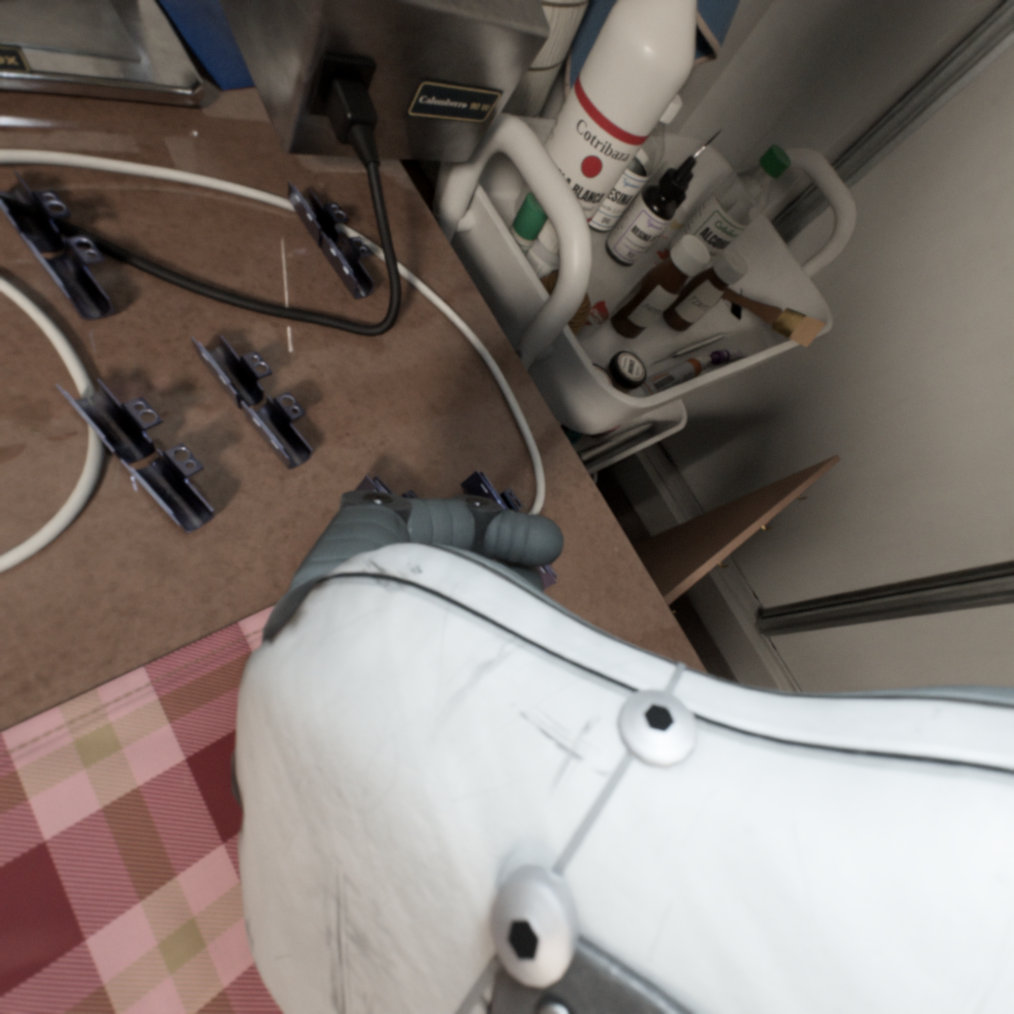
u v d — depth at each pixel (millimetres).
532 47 232
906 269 709
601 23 484
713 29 480
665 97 382
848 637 934
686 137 593
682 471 1133
